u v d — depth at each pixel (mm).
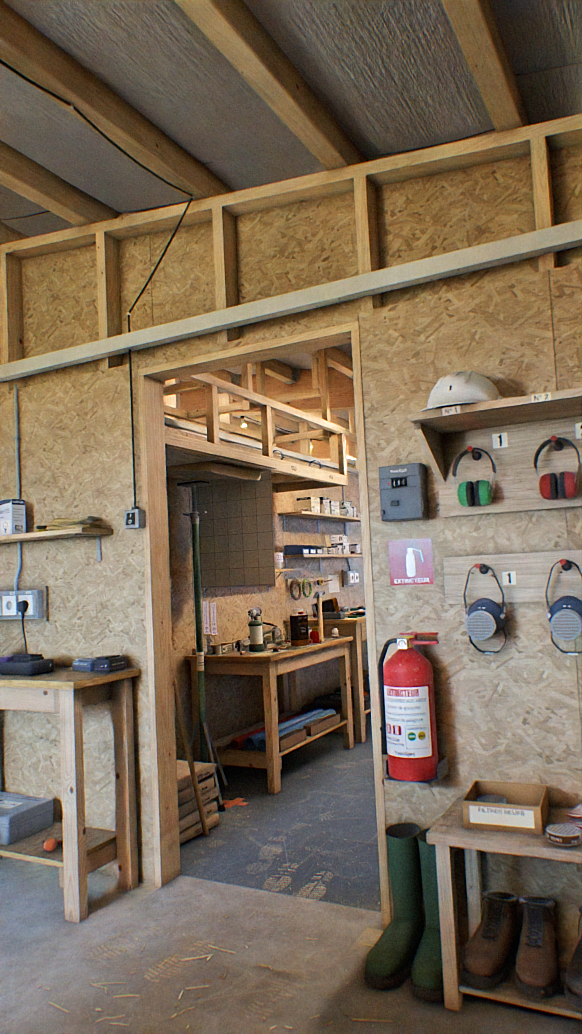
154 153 2582
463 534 2340
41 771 3169
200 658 3948
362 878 2838
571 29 2014
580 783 2153
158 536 2984
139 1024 1971
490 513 2285
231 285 2862
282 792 4006
